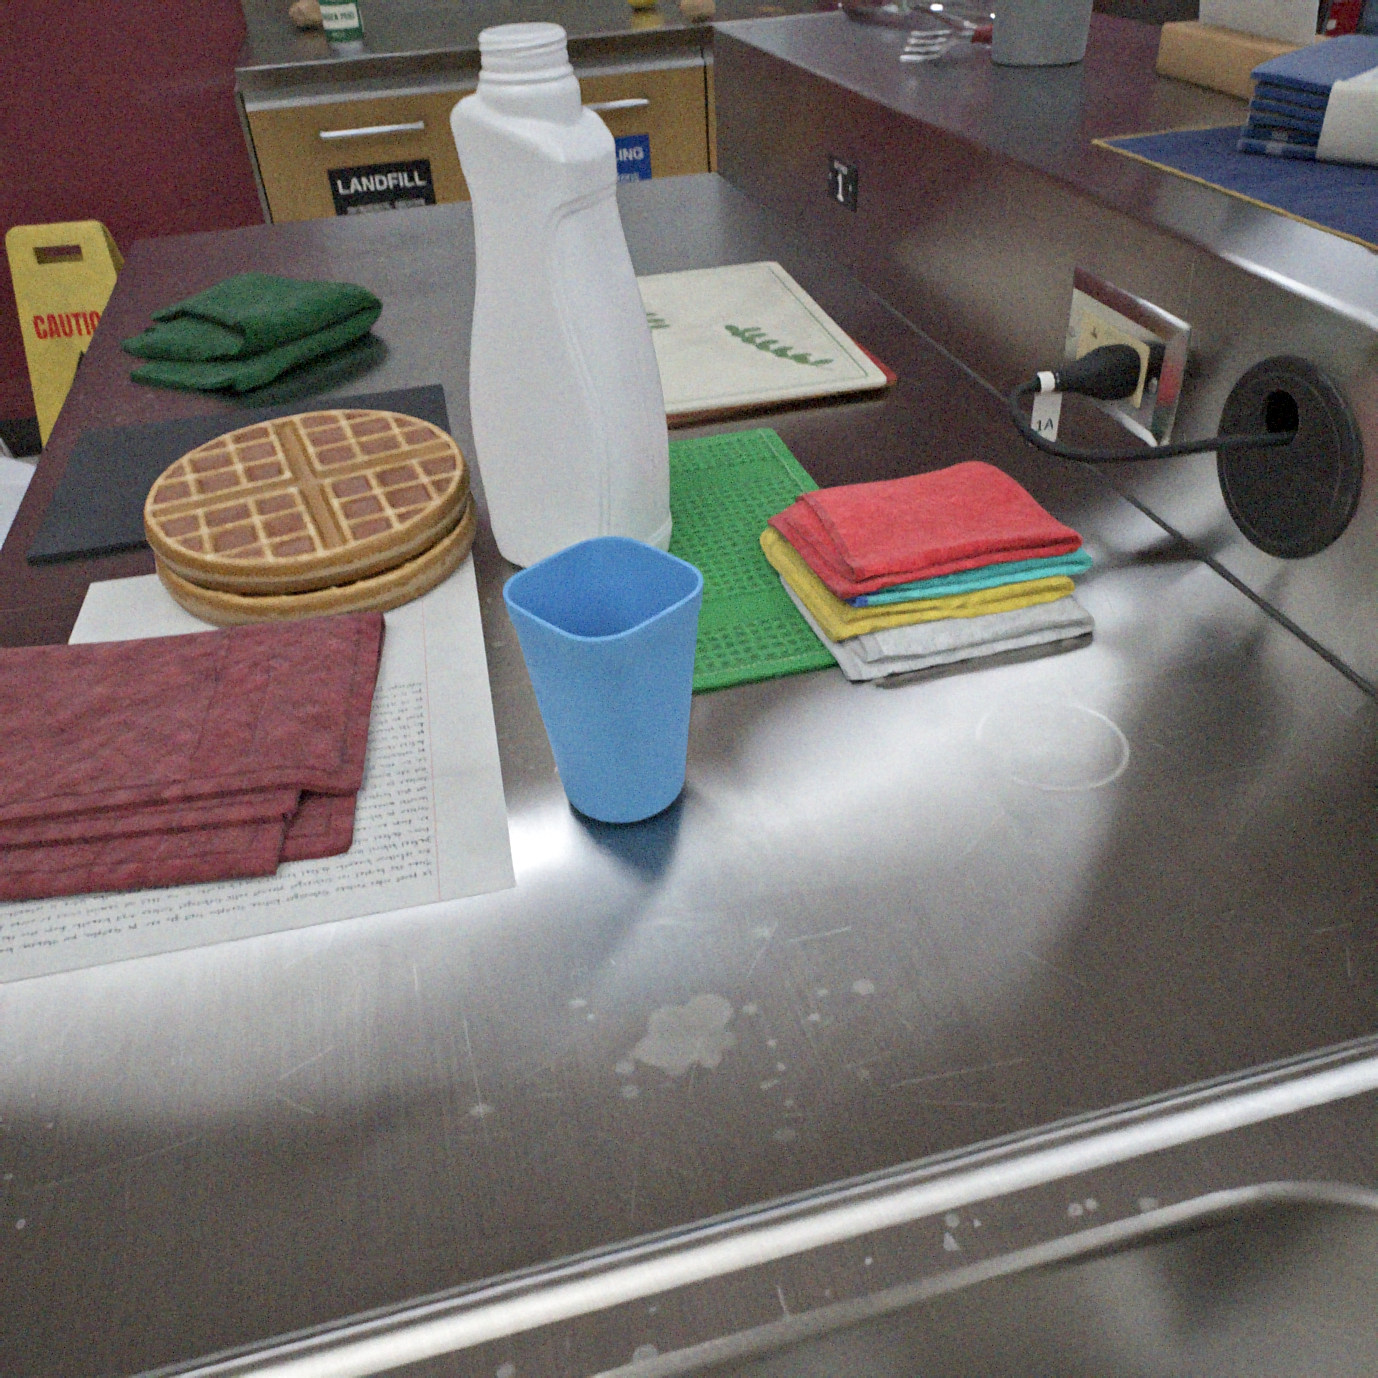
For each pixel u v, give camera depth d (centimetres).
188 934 44.6
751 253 110.2
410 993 41.8
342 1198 35.6
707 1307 32.3
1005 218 75.7
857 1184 34.8
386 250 117.3
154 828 47.7
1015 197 74.1
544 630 42.3
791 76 107.8
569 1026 40.3
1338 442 51.4
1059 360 72.7
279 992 42.1
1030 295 74.6
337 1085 38.9
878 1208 34.2
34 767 50.6
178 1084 39.2
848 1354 32.6
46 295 259.0
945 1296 32.5
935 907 43.8
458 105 52.0
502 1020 40.6
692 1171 35.7
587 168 52.1
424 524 62.3
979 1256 33.0
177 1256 34.4
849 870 45.5
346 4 228.2
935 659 55.8
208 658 56.8
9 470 231.7
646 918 44.1
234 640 57.9
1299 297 52.4
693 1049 39.3
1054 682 54.5
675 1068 38.7
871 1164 35.6
